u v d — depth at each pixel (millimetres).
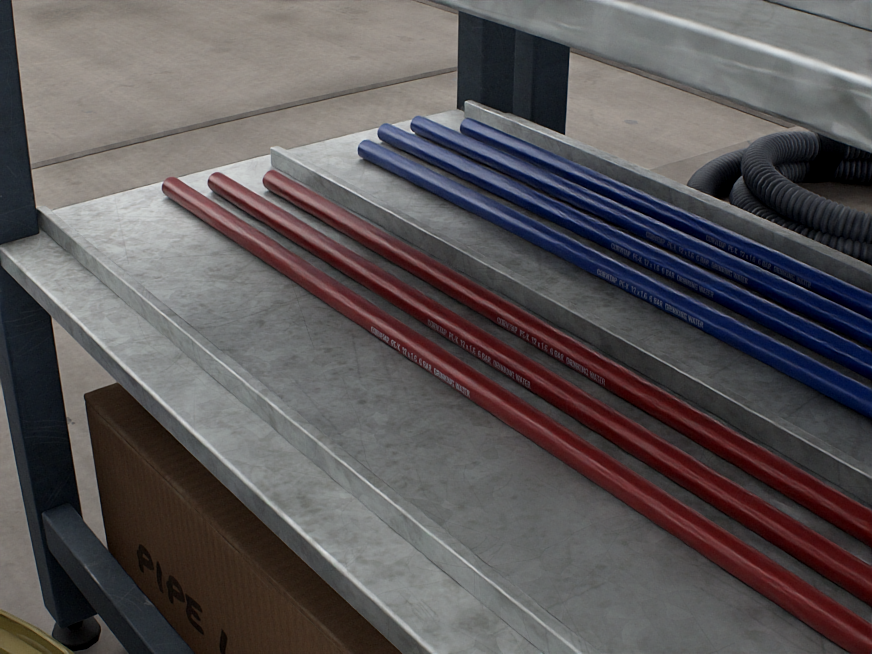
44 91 1898
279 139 1694
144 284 630
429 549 438
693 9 247
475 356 568
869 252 828
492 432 513
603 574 434
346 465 471
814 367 539
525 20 277
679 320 600
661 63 248
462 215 709
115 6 2376
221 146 1670
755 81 230
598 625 410
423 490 477
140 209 715
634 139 1707
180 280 634
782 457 497
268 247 644
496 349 552
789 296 606
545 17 271
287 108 1811
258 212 692
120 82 1932
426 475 486
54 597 792
